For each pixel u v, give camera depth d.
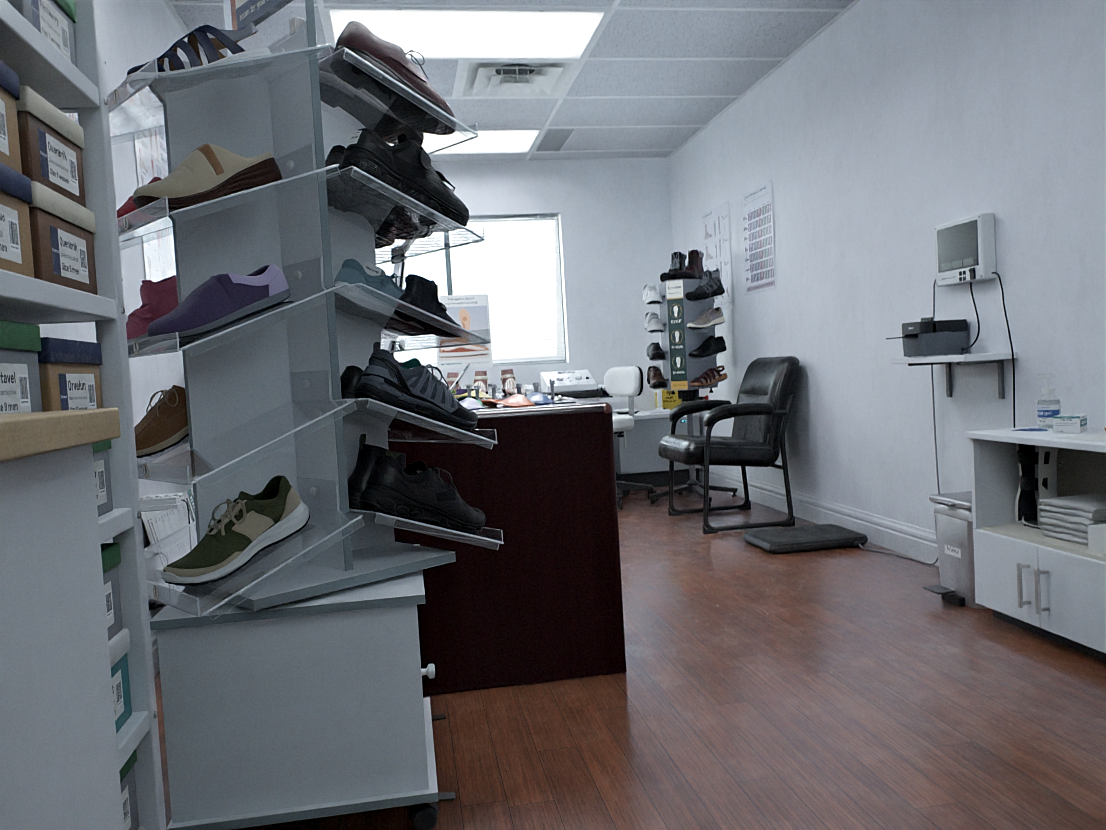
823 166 4.257
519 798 1.800
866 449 4.031
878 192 3.793
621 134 5.846
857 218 3.978
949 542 3.003
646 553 4.056
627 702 2.279
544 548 2.440
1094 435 2.457
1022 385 2.989
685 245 6.344
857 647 2.601
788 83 4.567
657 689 2.358
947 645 2.573
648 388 6.644
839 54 4.040
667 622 2.961
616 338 6.588
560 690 2.391
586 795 1.797
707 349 5.260
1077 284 2.719
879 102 3.740
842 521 4.266
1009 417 3.064
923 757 1.878
